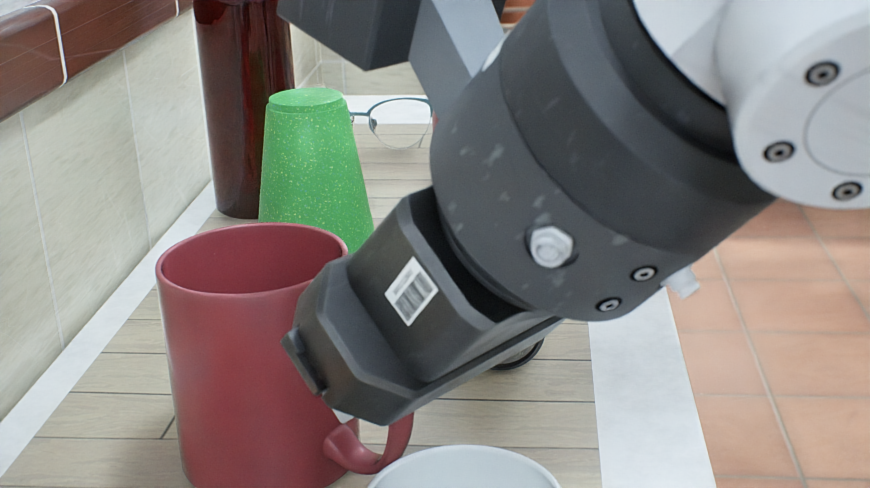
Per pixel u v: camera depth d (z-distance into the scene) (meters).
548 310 0.322
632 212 0.287
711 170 0.279
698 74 0.257
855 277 2.823
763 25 0.225
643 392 0.540
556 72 0.282
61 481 0.481
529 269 0.312
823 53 0.214
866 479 1.997
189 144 0.836
